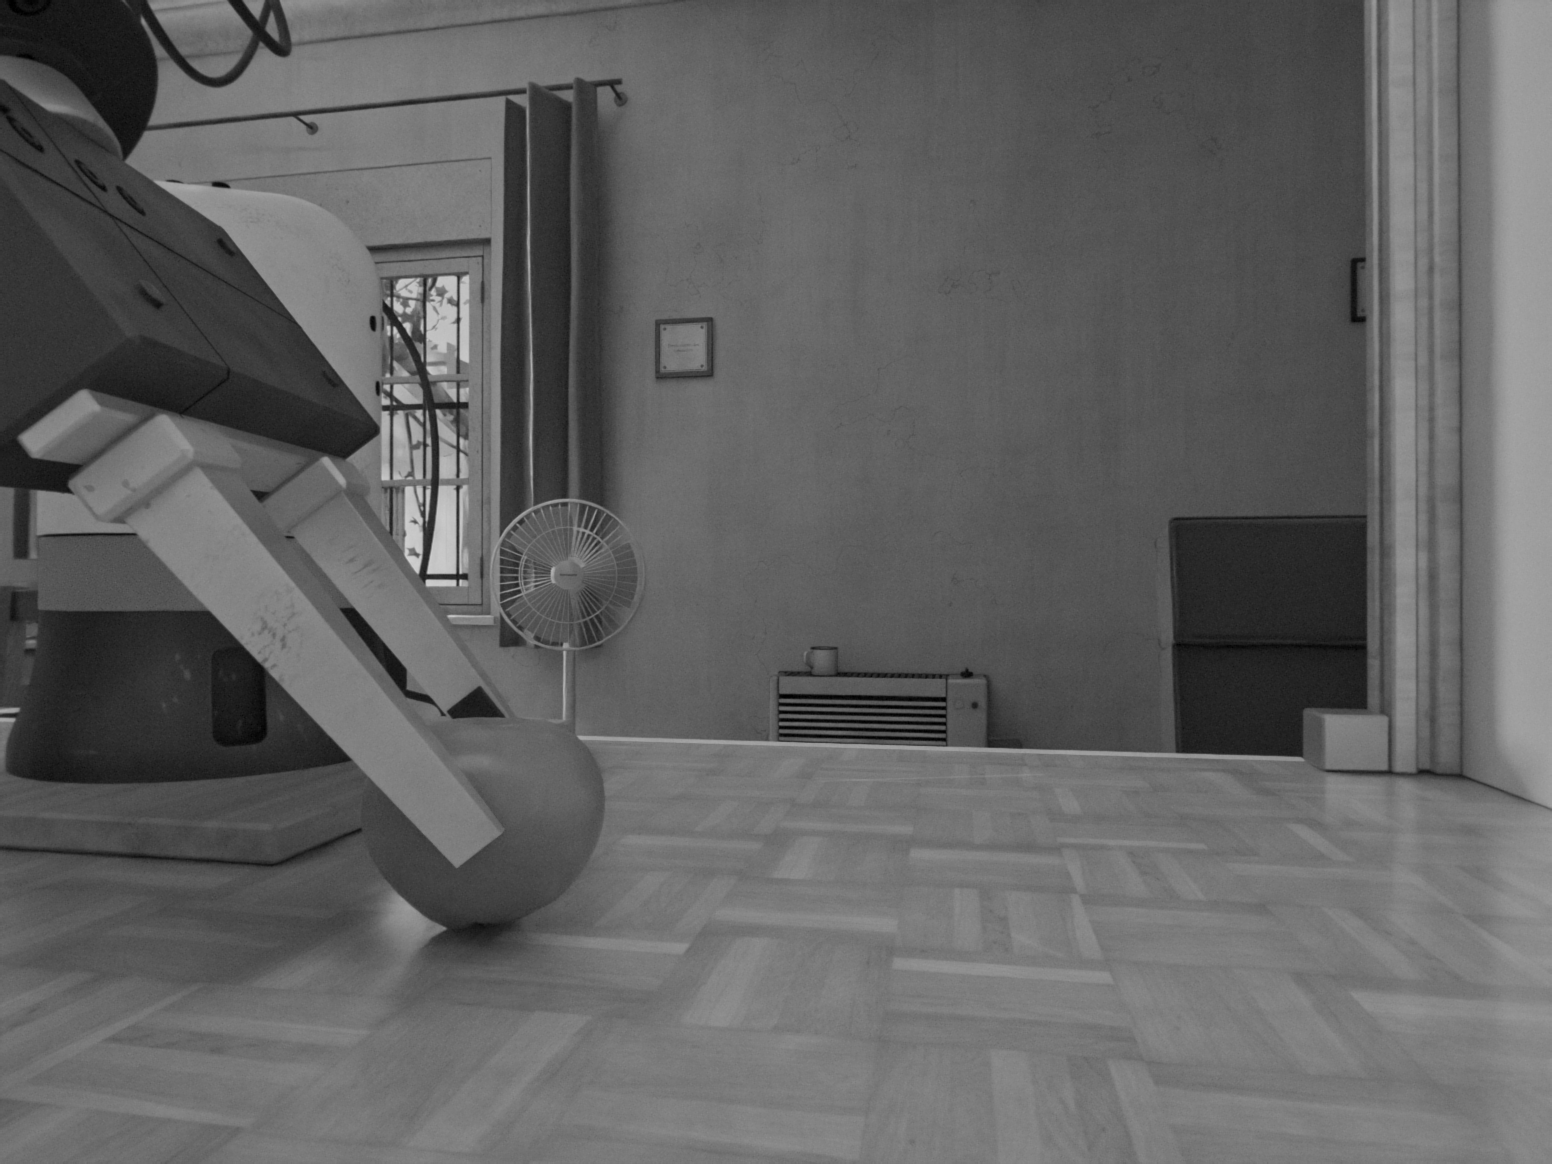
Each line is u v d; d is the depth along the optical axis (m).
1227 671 1.780
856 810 0.382
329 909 0.265
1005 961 0.229
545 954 0.233
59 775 0.369
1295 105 2.727
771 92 2.994
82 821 0.317
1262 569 1.782
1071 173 2.834
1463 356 0.447
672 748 0.525
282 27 0.454
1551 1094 0.169
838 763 0.481
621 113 3.080
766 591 2.990
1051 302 2.843
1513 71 0.405
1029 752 0.529
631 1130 0.158
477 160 3.171
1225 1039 0.190
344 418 0.284
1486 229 0.427
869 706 2.793
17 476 0.193
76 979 0.218
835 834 0.345
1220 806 0.388
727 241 3.017
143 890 0.281
